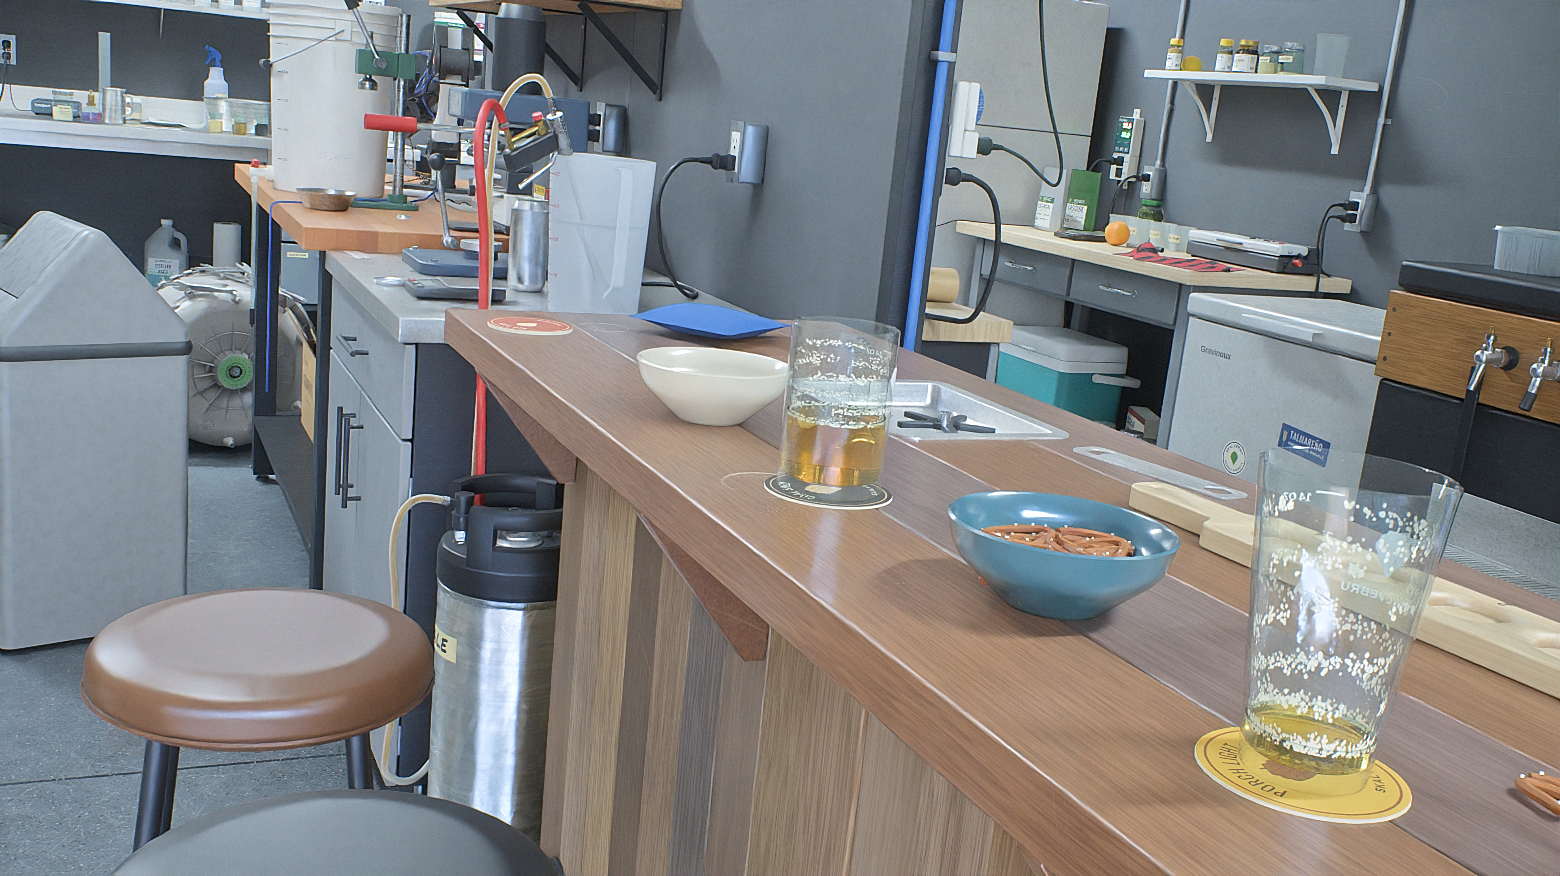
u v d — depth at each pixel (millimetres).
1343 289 4139
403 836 1121
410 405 2211
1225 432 3741
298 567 3615
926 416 1494
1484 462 2889
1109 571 853
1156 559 865
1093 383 4704
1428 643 925
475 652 2083
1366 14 4111
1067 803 663
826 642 881
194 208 5955
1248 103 4533
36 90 5608
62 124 5141
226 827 1107
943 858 1057
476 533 2042
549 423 1418
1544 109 3608
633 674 1665
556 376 1482
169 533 3091
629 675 1678
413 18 6121
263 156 5463
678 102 2938
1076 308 5160
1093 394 4715
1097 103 5215
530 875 1092
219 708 1341
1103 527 971
